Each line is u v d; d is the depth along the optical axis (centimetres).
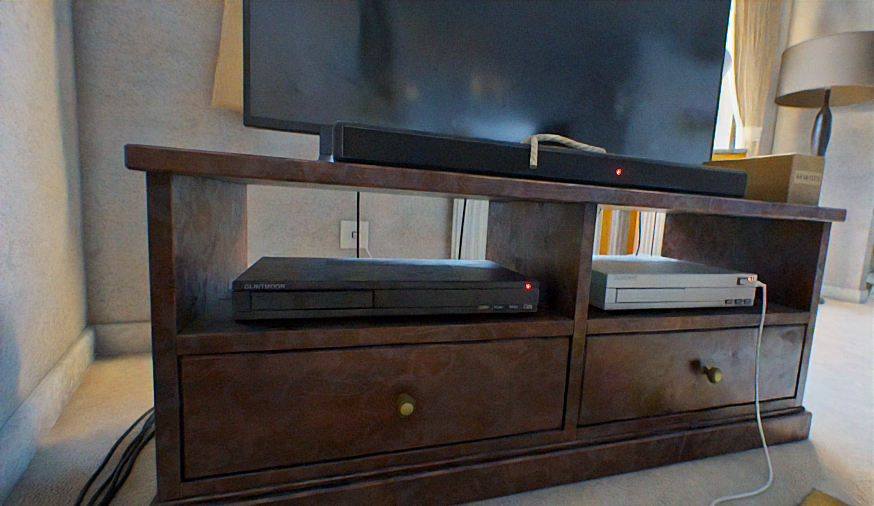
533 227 74.8
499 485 59.4
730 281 75.3
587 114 85.2
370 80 70.6
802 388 81.6
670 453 69.9
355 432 53.0
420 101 73.8
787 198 74.7
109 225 98.8
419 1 71.5
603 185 65.1
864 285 244.4
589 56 83.6
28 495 54.7
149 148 40.7
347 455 53.1
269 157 44.3
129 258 101.7
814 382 112.6
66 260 84.1
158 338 44.4
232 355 47.2
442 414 56.7
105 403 78.7
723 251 97.0
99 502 54.3
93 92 94.2
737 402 76.0
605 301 66.7
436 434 56.8
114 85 96.0
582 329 62.4
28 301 65.6
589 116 85.4
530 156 59.6
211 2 103.6
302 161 45.3
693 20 90.7
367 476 53.7
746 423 75.5
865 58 202.8
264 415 49.1
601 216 185.6
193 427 46.7
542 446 62.4
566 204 64.3
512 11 77.1
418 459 56.3
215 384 46.9
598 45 83.9
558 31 80.7
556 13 80.0
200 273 52.8
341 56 68.7
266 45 64.9
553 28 80.2
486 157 57.5
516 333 58.7
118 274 100.9
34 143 69.2
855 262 240.1
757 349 73.1
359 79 70.0
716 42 93.5
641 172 66.4
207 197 55.1
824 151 227.7
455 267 70.2
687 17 90.1
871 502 64.2
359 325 52.7
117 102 96.6
